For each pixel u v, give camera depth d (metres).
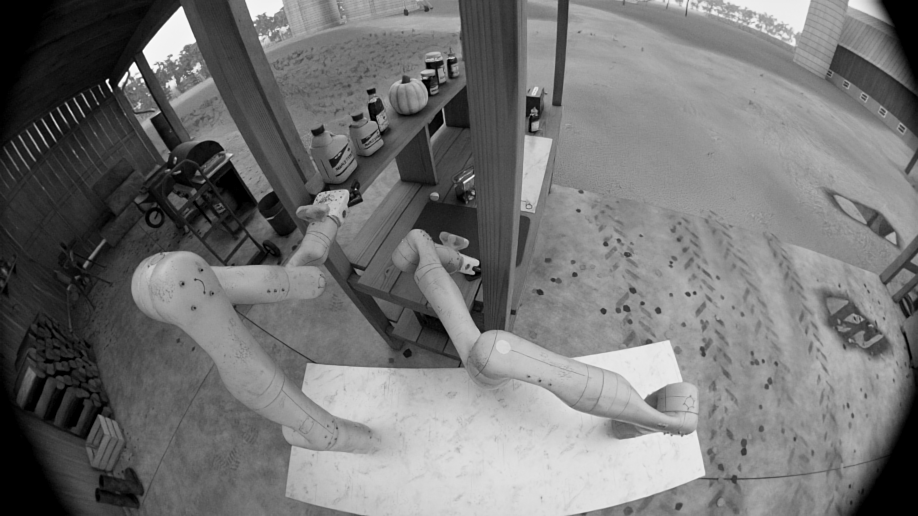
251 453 1.234
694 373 1.330
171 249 2.641
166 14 1.299
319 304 1.973
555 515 0.513
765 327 1.374
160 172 2.456
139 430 1.179
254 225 2.697
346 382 0.817
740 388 1.175
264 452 1.249
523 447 0.652
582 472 0.580
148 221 2.837
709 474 0.915
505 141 0.389
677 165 2.704
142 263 0.222
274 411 0.357
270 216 2.297
